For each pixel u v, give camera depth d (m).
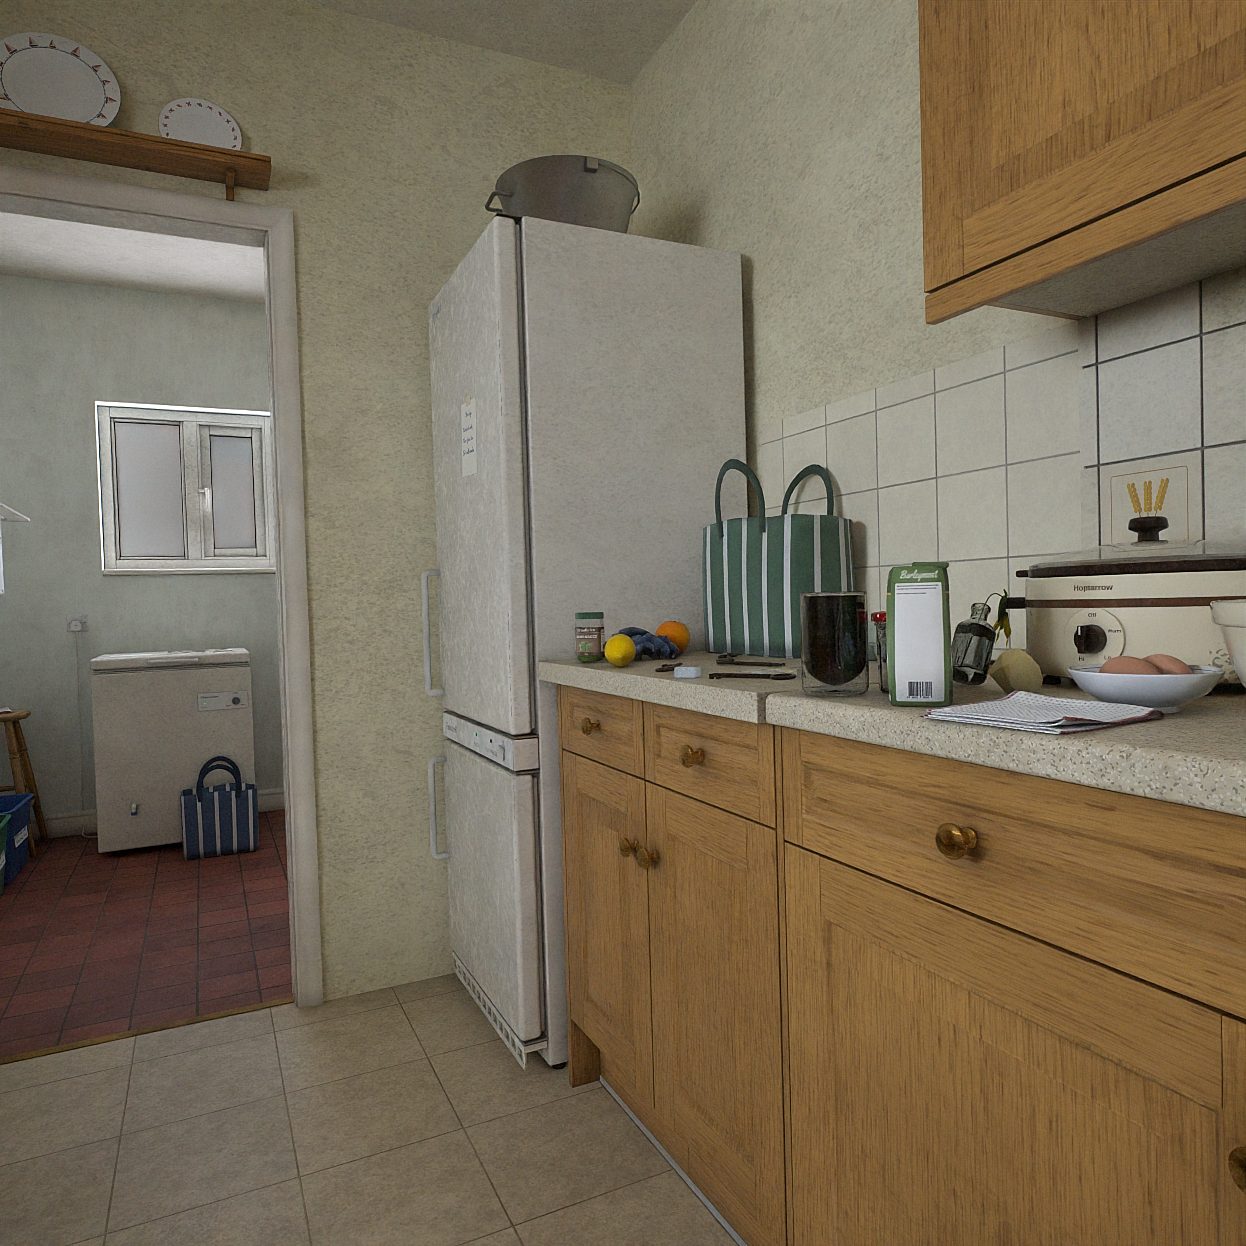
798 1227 1.109
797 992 1.092
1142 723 0.775
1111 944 0.708
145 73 2.101
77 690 4.132
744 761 1.218
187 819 3.635
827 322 1.877
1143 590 0.968
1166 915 0.673
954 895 0.856
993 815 0.819
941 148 1.163
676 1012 1.434
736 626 1.829
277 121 2.231
